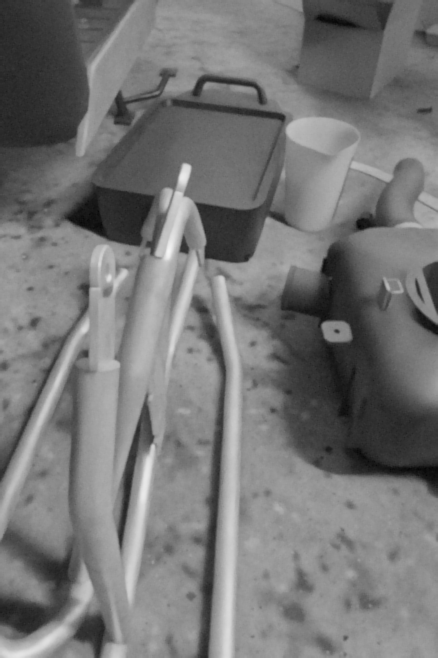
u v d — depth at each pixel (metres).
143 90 1.365
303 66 1.394
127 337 0.312
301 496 0.570
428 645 0.470
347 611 0.489
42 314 0.762
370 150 1.152
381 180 1.057
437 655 0.465
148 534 0.536
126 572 0.489
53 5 0.567
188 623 0.479
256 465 0.595
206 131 0.981
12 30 0.571
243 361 0.706
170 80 1.419
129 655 0.460
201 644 0.467
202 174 0.868
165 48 1.604
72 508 0.267
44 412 0.591
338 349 0.616
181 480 0.580
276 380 0.684
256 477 0.584
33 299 0.785
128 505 0.558
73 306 0.776
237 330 0.748
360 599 0.497
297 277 0.675
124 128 1.204
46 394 0.612
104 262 0.246
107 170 0.855
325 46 1.333
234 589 0.481
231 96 1.080
